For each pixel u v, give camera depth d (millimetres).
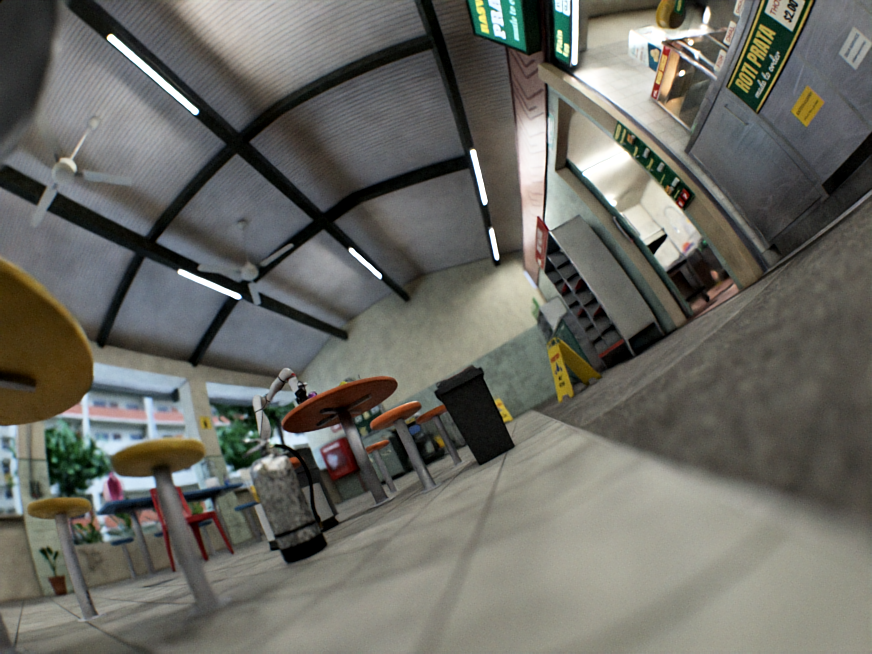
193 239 3423
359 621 292
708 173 1295
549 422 1713
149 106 1690
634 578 165
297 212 4132
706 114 1036
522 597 225
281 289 5418
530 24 1464
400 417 1588
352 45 2141
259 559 1205
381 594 367
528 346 6463
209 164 2647
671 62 1123
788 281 597
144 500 1861
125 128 1678
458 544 470
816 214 728
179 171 2520
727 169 1136
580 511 351
